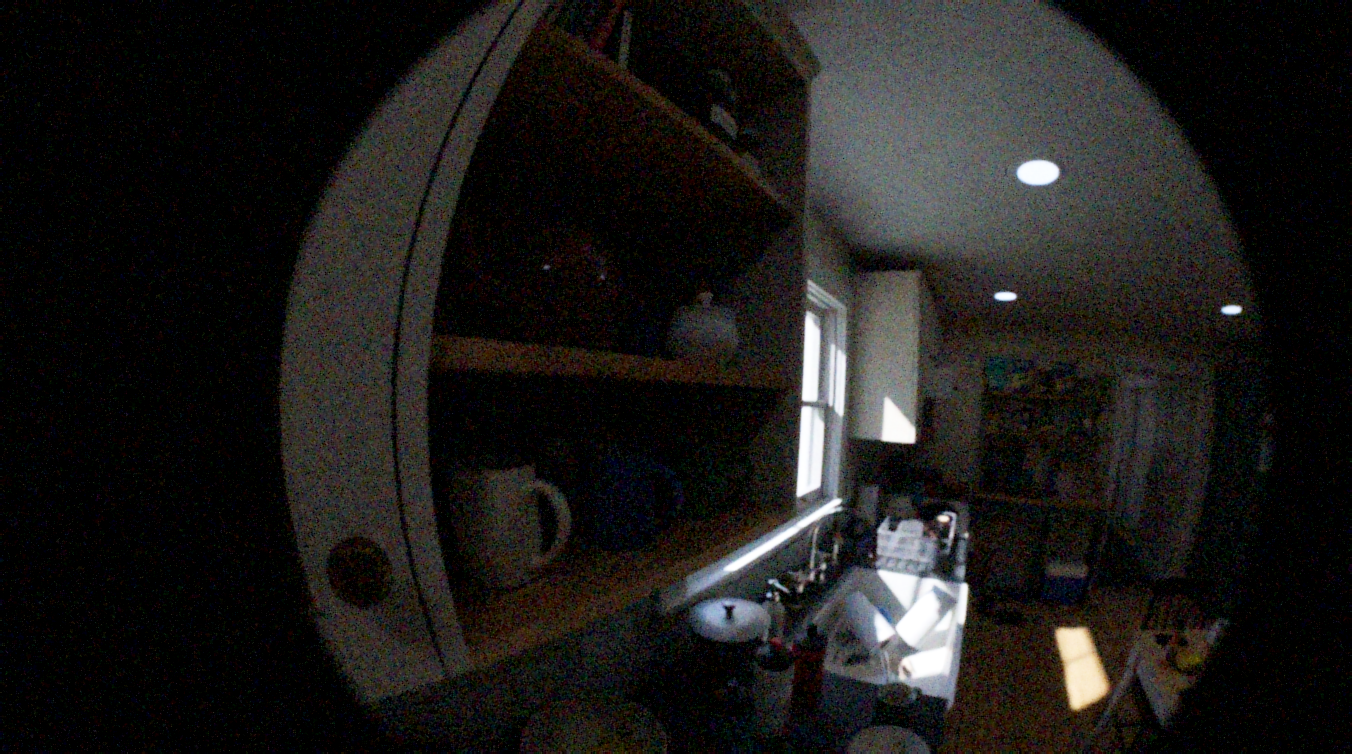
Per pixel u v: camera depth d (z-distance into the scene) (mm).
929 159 893
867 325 1714
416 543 129
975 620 2280
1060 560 2378
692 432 607
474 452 296
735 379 408
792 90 500
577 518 405
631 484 331
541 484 239
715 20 337
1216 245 665
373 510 109
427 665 120
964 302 2384
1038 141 661
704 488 445
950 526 1898
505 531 220
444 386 357
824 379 1700
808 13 429
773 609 904
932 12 373
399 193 102
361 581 83
